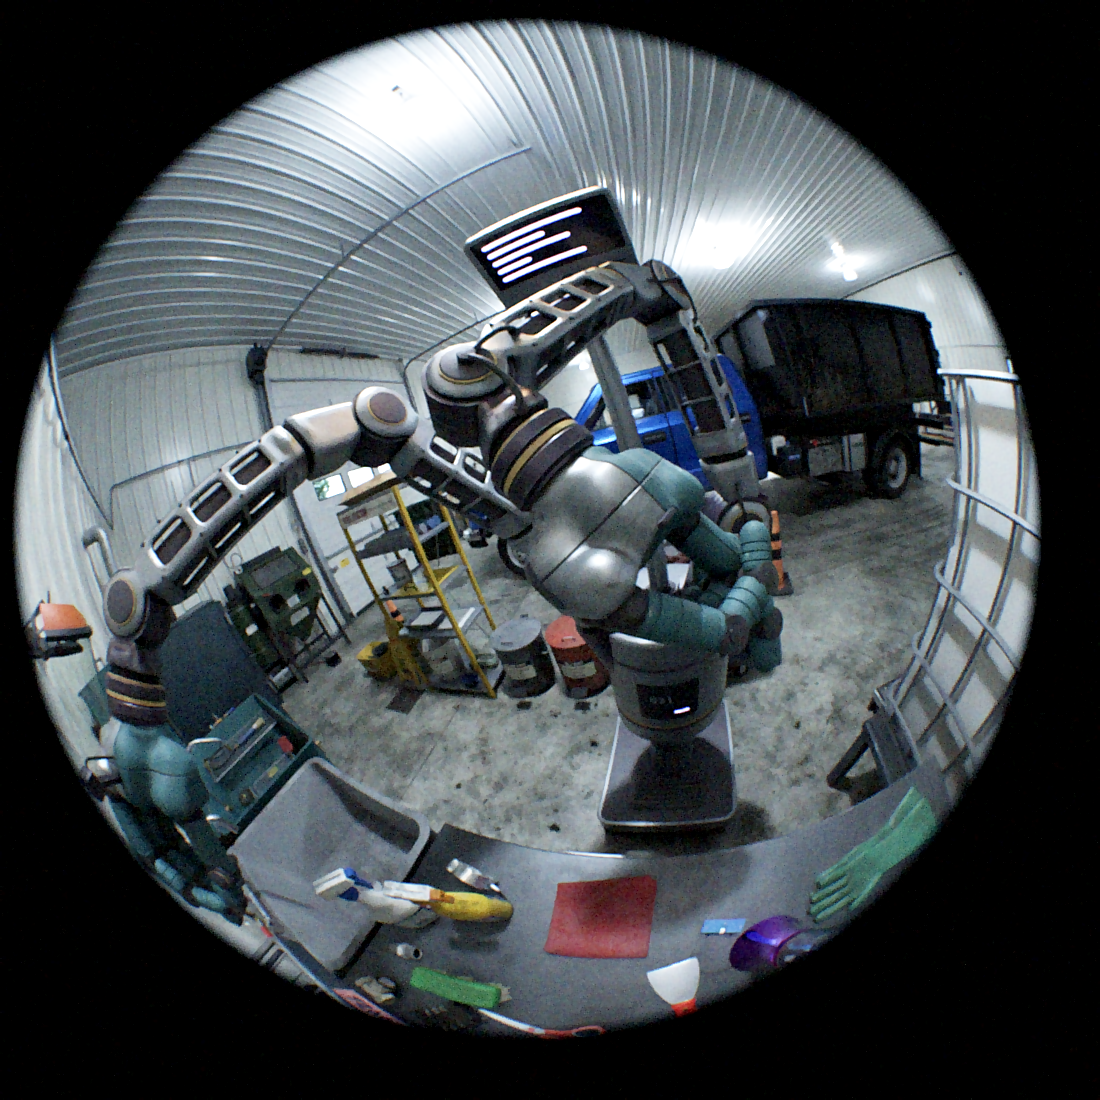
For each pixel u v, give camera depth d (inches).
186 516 6.73
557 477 7.69
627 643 22.75
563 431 7.78
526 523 22.16
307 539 147.05
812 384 74.50
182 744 17.89
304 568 121.07
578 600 6.55
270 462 10.66
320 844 17.40
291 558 119.35
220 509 8.02
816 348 67.51
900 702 9.98
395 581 81.27
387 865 17.73
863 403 63.40
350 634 146.81
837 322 57.00
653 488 6.57
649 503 6.45
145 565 4.70
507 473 8.35
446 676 83.03
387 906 5.97
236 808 16.43
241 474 9.42
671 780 31.19
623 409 22.31
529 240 14.55
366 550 70.45
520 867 12.12
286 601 107.63
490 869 12.15
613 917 6.25
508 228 13.57
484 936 5.91
